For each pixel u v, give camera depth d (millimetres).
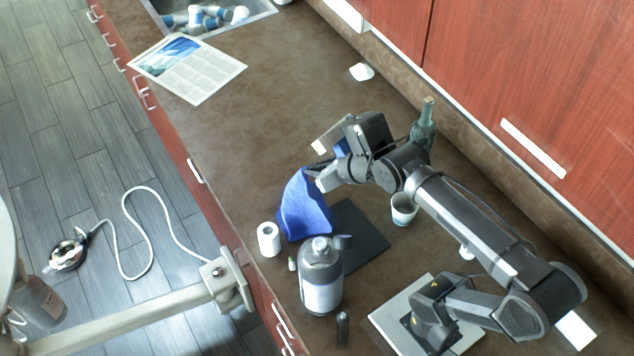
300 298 1055
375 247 1122
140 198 2322
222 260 1758
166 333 1937
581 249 1063
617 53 453
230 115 1380
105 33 2589
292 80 1463
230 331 1939
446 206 712
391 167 756
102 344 1915
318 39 1576
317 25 1619
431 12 657
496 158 1178
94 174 2410
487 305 753
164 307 1718
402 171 755
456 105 1249
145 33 1603
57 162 2457
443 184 738
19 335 1938
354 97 1418
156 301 1728
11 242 1212
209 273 1729
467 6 592
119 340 1922
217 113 1385
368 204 1197
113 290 2047
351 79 1463
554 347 988
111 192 2344
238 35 1592
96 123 2613
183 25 1842
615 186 518
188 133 1341
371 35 1427
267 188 1229
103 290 2047
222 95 1428
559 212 1072
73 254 2104
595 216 560
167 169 2424
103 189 2355
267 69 1493
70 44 3007
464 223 691
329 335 1007
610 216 541
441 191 730
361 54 1523
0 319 1101
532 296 617
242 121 1365
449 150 1296
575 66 498
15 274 1168
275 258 1113
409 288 1057
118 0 1714
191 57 1528
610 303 1042
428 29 678
